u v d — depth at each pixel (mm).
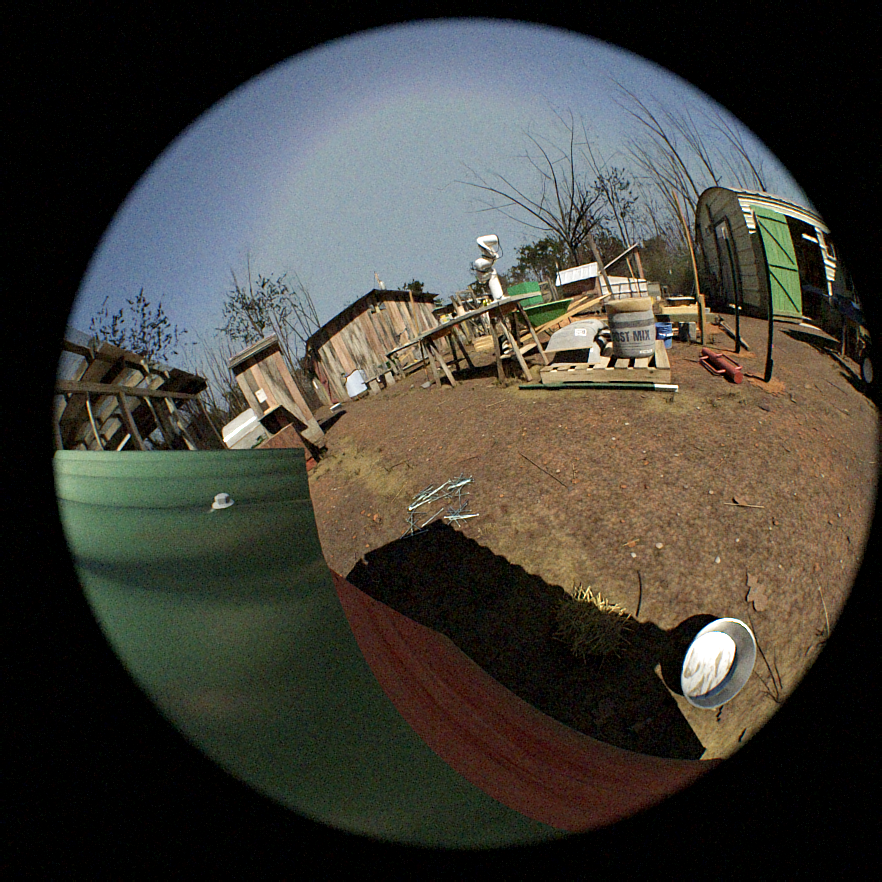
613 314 1165
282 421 2983
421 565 684
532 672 298
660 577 347
